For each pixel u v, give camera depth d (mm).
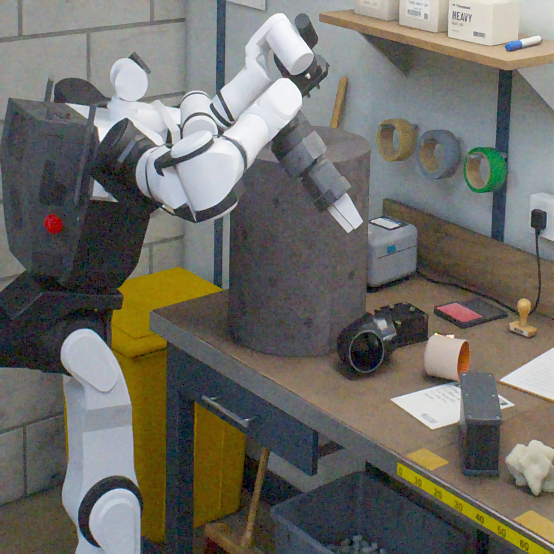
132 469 2934
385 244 3369
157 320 3194
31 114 2688
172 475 3267
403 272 3435
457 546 3245
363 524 3565
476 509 2443
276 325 2990
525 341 3132
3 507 4177
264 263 2976
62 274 2748
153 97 4340
